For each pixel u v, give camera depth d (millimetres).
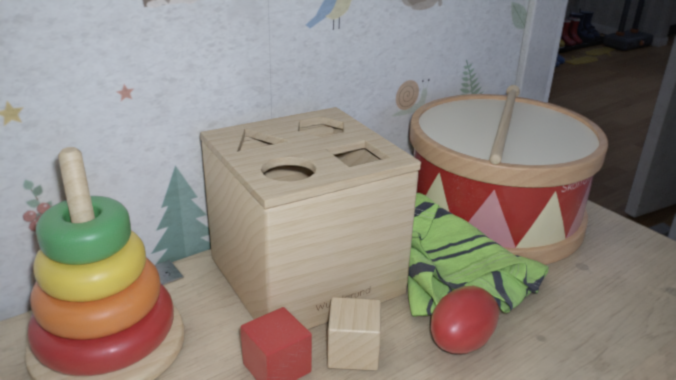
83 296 427
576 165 566
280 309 482
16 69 466
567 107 2891
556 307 556
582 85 3182
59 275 423
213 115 584
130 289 452
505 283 551
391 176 493
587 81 3243
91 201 437
